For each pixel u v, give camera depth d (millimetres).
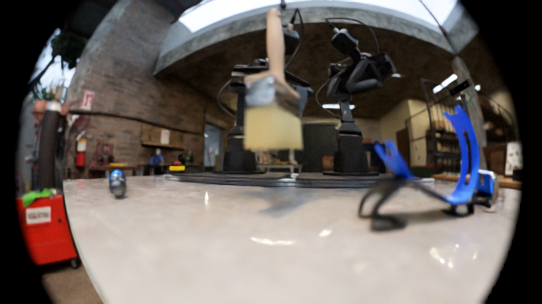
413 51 1376
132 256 58
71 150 914
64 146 780
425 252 53
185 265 66
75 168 971
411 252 60
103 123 1448
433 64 1360
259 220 152
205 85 3558
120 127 1800
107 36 900
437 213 103
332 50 2151
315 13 1338
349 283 52
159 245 80
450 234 55
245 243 101
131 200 180
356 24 1206
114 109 1612
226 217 158
